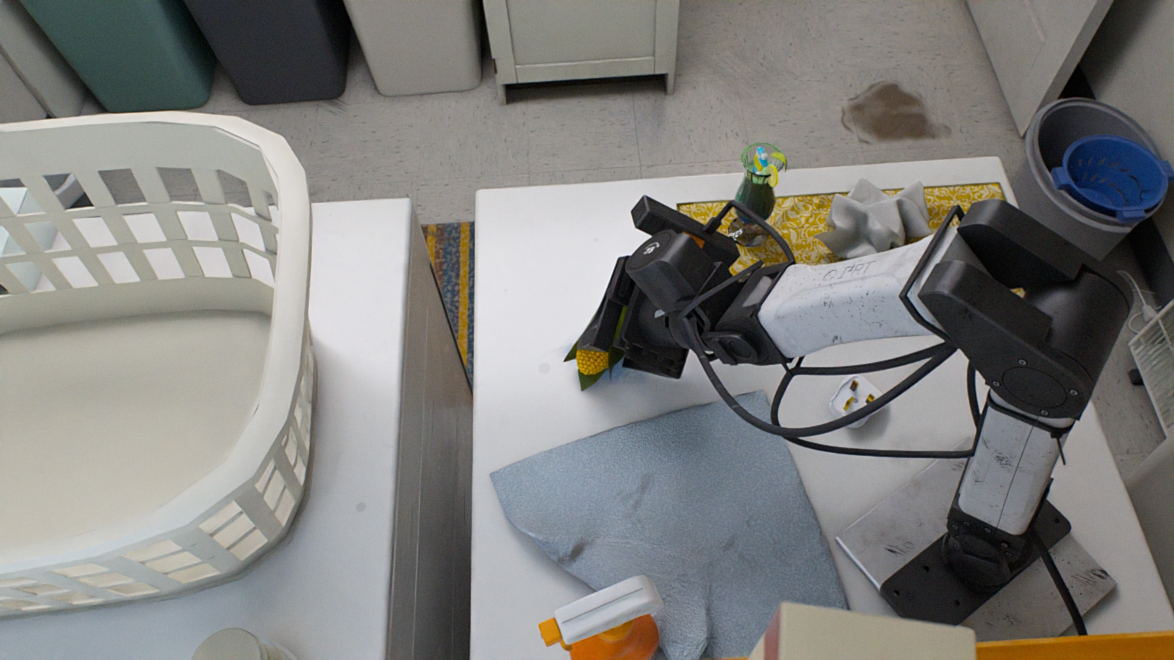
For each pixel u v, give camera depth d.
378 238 1.141
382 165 2.491
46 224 1.140
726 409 0.991
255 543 0.938
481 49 2.713
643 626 0.772
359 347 1.060
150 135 0.884
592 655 0.761
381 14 2.355
